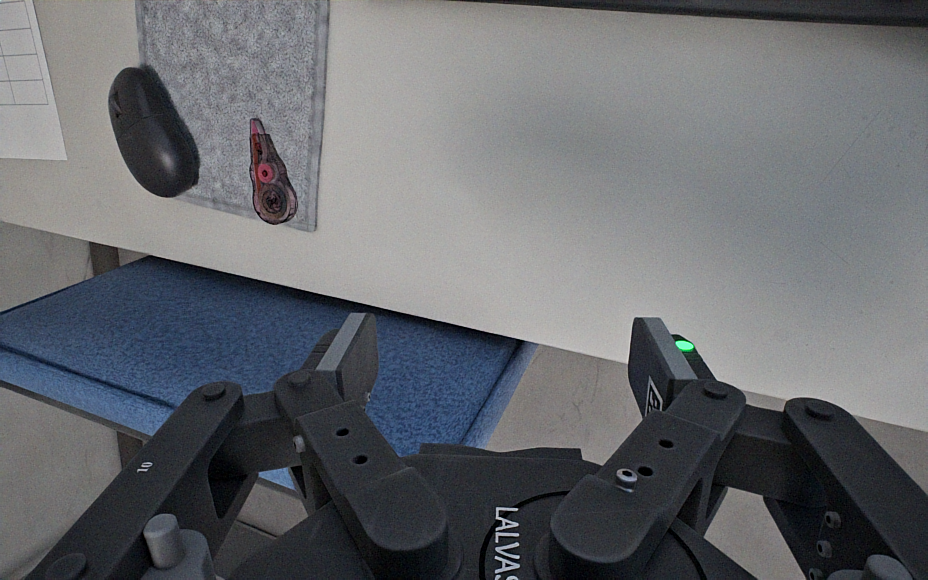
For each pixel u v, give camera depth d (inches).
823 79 11.84
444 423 13.65
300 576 3.15
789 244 12.96
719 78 12.55
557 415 49.05
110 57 19.15
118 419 14.66
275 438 4.95
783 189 12.69
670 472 3.50
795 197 12.65
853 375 13.23
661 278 14.29
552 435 49.81
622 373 45.69
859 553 3.43
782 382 13.88
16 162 22.60
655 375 5.40
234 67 17.17
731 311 13.87
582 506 3.13
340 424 4.10
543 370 48.33
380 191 16.66
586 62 13.51
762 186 12.83
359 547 3.25
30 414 59.07
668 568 3.11
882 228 12.19
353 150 16.61
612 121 13.67
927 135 11.46
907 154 11.67
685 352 5.74
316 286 18.58
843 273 12.71
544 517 3.50
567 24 13.42
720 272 13.71
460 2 14.22
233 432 4.82
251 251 19.22
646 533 2.94
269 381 14.75
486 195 15.44
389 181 16.45
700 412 4.42
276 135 17.30
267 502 67.33
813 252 12.82
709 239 13.59
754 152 12.70
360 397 6.03
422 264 16.82
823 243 12.69
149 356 15.55
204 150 18.54
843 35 11.51
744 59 12.27
